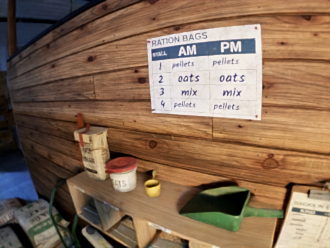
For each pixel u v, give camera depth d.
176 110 0.718
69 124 1.179
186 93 0.678
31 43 1.262
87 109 1.024
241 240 0.469
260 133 0.577
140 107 0.812
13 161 4.470
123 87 0.834
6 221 1.570
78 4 3.283
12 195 2.895
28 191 3.079
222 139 0.654
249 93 0.563
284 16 0.442
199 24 0.585
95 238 0.835
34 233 1.319
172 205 0.660
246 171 0.634
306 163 0.515
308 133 0.494
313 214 0.503
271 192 0.600
